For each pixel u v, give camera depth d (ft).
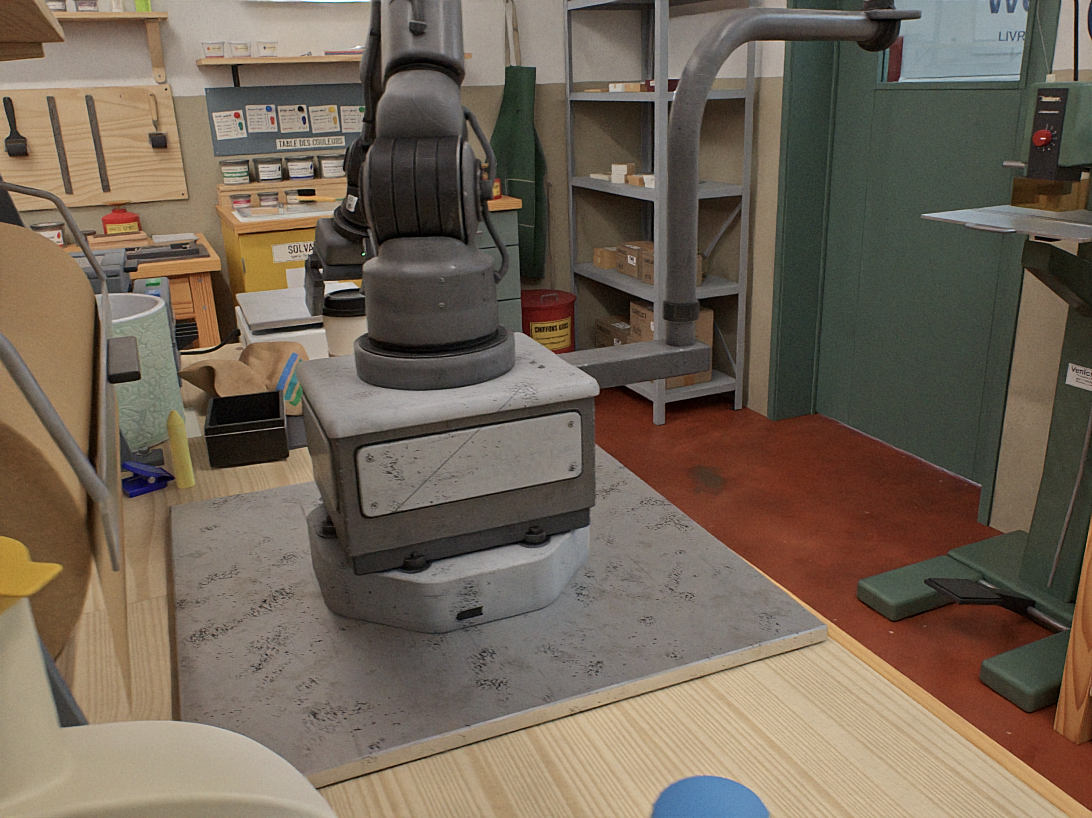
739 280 12.048
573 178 13.265
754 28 2.516
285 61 10.869
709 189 11.494
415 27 2.299
